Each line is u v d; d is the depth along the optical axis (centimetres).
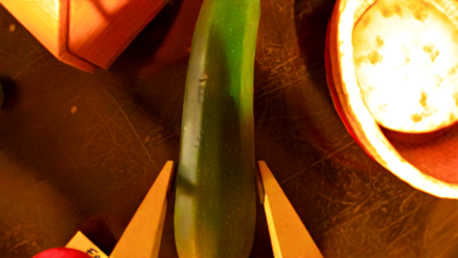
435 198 27.0
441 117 25.8
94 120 25.8
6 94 25.5
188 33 26.0
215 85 15.7
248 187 17.1
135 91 25.9
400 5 25.6
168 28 25.9
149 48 25.9
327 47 21.7
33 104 25.6
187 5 26.0
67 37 17.5
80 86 25.7
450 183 19.0
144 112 26.0
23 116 25.6
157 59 25.9
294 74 26.3
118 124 25.9
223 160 16.1
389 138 26.2
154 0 22.7
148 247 12.0
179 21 26.0
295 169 26.5
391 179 26.8
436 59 25.8
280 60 26.3
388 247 26.9
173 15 25.9
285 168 26.4
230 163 16.3
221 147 16.0
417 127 25.8
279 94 26.3
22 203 25.7
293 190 26.5
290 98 26.4
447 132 26.1
